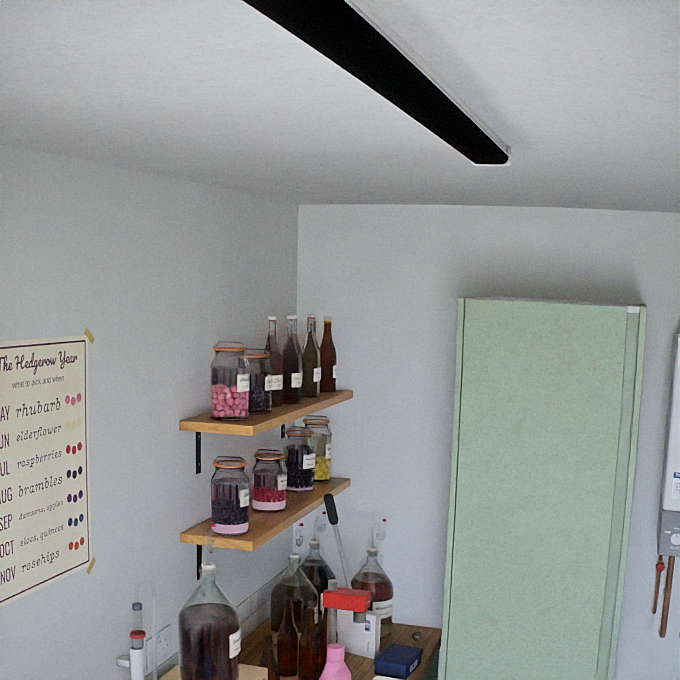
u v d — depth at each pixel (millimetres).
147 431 2506
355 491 3558
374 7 872
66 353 2105
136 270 2367
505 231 3197
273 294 3264
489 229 3214
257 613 3367
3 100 1337
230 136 1753
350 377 3479
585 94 1236
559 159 1919
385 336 3407
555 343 2636
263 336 3214
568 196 2709
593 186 2395
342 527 3603
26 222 1910
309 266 3446
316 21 791
